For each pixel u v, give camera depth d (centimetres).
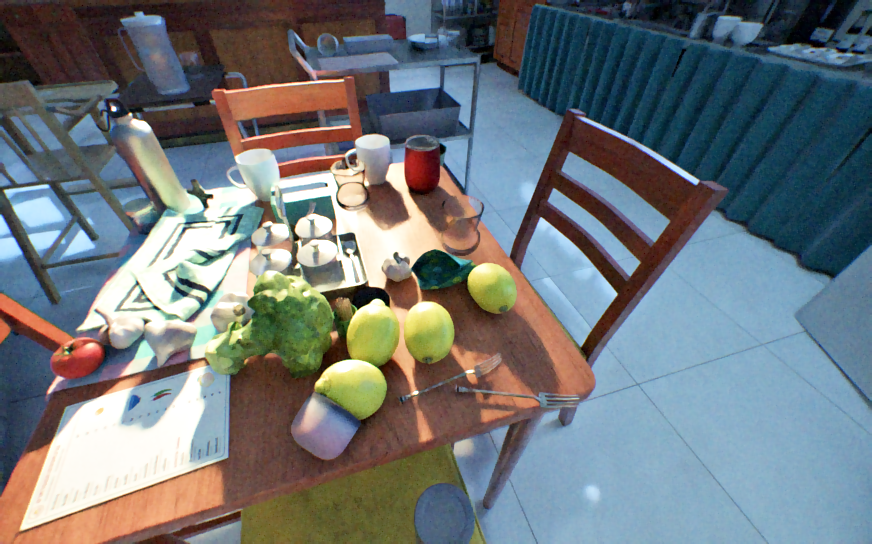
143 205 72.6
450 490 44.2
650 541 96.3
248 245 72.5
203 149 284.6
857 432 116.4
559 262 179.4
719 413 121.7
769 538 96.4
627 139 73.8
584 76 287.8
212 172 255.7
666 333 146.5
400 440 44.1
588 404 124.8
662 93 228.5
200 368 51.9
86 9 222.2
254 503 41.0
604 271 81.5
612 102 262.2
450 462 69.8
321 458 39.6
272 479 41.2
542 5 321.6
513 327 56.7
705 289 164.2
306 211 76.6
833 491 104.3
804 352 138.8
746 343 142.3
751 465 109.7
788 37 189.6
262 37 256.0
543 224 203.3
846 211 157.1
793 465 109.5
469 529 41.3
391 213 80.9
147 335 50.2
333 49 171.0
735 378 131.2
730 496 103.7
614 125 270.9
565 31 292.3
